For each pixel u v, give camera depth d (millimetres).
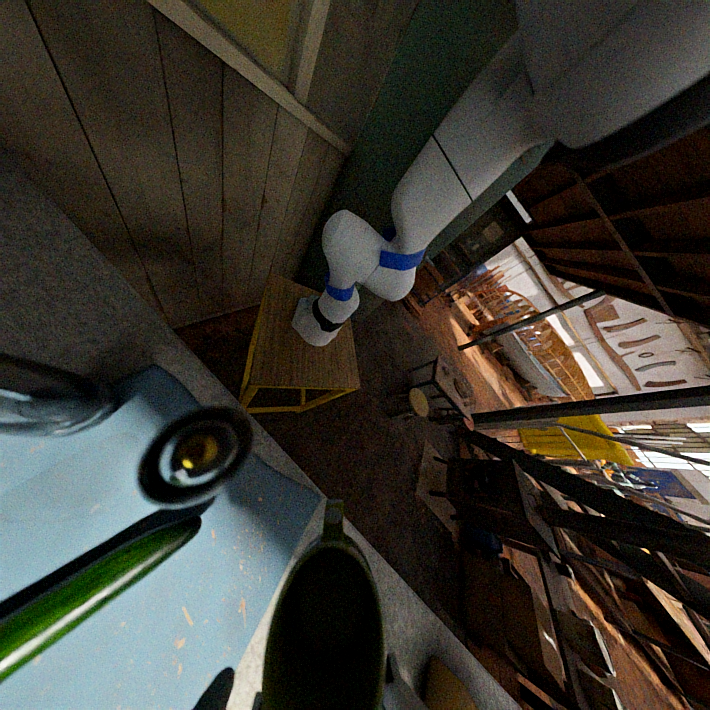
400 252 310
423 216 252
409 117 628
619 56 107
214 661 168
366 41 1786
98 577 138
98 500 170
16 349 181
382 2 1638
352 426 1328
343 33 1847
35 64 266
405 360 2286
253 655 183
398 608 281
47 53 266
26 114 289
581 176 1551
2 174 234
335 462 1125
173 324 890
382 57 1802
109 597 137
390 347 2206
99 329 223
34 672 126
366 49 1819
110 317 234
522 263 8055
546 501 1786
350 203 876
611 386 8562
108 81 311
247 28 865
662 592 1727
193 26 316
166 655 156
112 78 312
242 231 729
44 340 194
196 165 476
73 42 271
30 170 329
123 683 141
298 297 641
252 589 201
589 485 1226
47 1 242
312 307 511
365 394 1565
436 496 1515
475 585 1228
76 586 133
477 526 1333
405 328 2754
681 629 1748
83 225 427
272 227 818
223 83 396
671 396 1222
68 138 329
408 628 277
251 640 186
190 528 174
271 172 619
